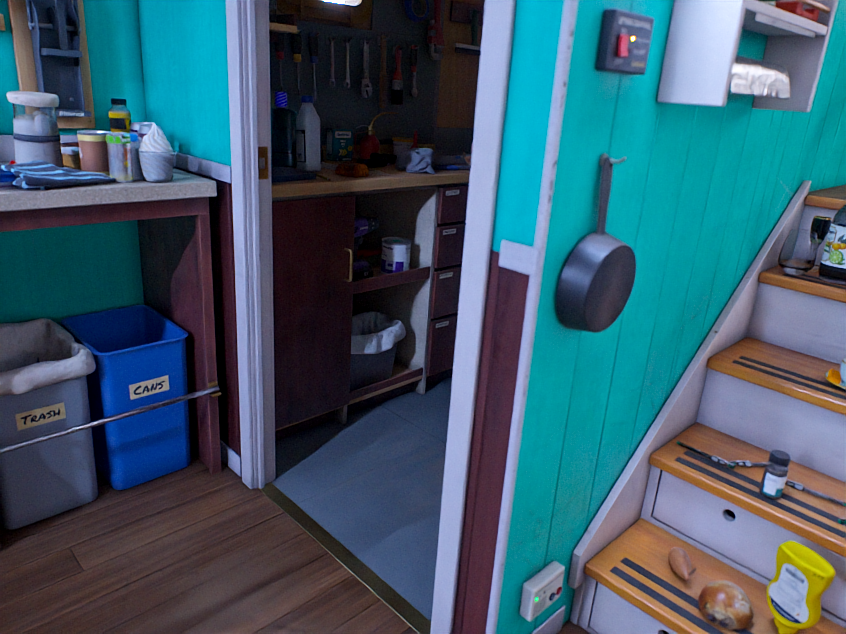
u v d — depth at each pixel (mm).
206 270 1753
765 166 1577
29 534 1664
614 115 1039
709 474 1446
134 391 1792
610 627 1427
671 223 1297
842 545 1246
